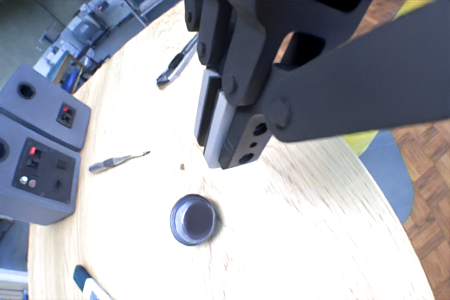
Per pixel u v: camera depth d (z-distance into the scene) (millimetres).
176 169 226
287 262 132
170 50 372
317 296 109
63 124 345
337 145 152
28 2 2799
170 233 192
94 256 229
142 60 419
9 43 2167
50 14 3513
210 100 69
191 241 167
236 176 187
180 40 373
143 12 2501
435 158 553
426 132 613
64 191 292
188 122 250
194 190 202
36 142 273
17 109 253
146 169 250
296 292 118
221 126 62
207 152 77
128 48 523
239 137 60
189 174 214
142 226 213
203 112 73
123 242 216
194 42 318
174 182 219
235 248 156
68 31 4039
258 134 63
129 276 190
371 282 95
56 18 3706
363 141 273
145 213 219
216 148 72
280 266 133
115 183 271
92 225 258
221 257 158
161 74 320
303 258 128
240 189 179
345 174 139
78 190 320
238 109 57
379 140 497
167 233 194
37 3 3106
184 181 213
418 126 644
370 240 109
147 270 184
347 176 138
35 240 351
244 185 179
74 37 4211
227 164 71
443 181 499
